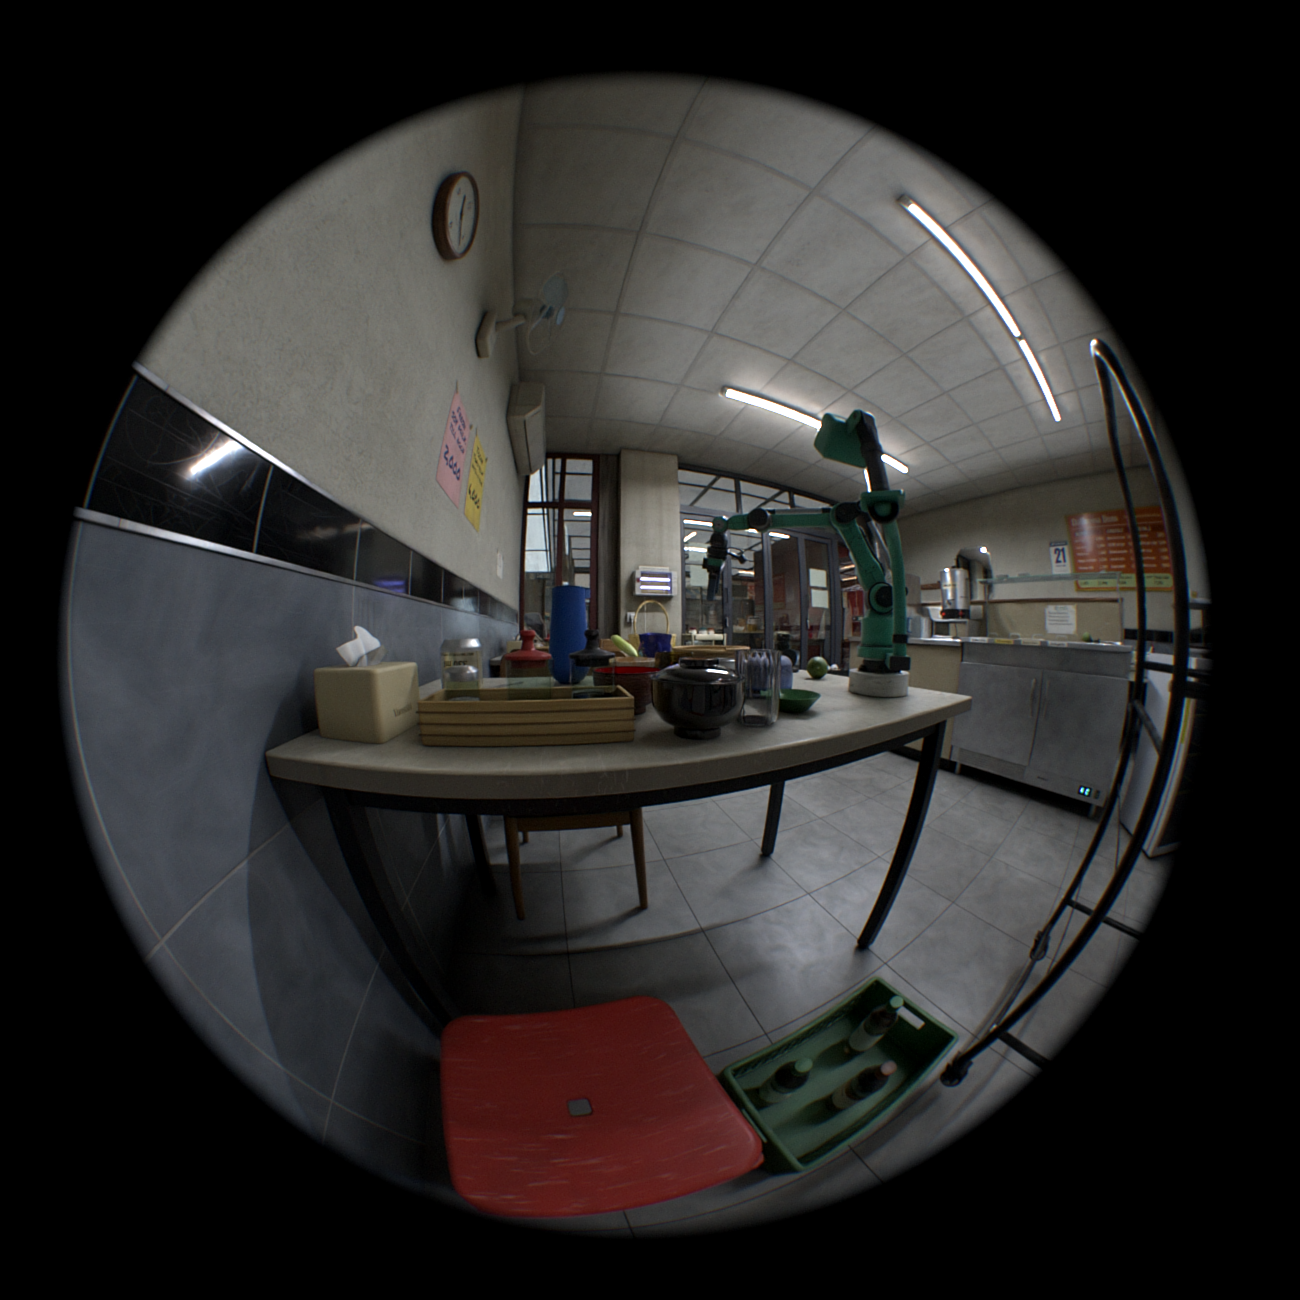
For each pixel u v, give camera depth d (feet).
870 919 1.843
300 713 0.964
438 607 2.931
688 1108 0.330
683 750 1.135
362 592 1.537
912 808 1.761
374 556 1.640
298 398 0.622
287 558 0.848
